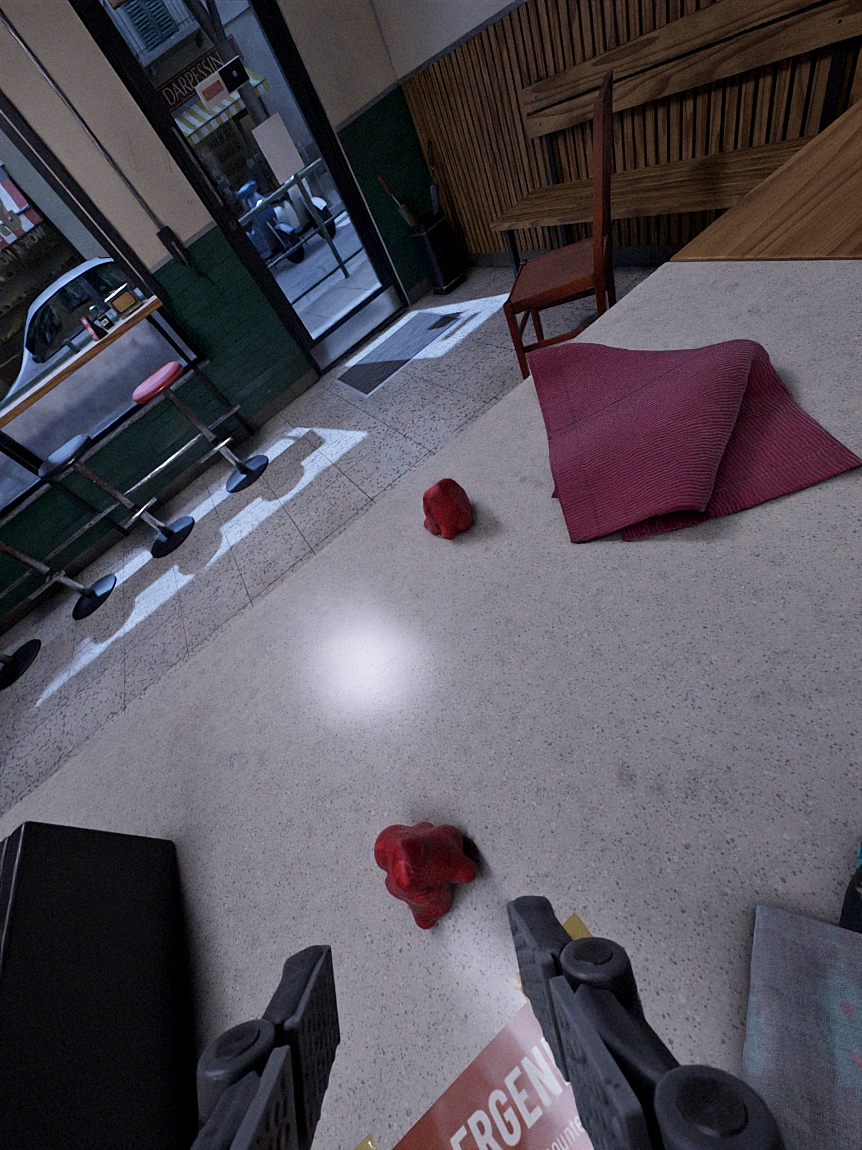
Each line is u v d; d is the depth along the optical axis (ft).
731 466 0.938
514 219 7.461
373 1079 0.627
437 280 10.832
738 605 0.781
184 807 1.071
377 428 8.500
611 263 5.925
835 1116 0.412
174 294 9.151
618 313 1.491
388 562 1.267
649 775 0.693
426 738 0.896
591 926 0.620
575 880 0.657
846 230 1.229
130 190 8.007
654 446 0.958
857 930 0.491
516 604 0.989
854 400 0.914
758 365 1.007
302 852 0.872
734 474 0.923
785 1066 0.445
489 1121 0.554
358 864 0.810
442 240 10.234
